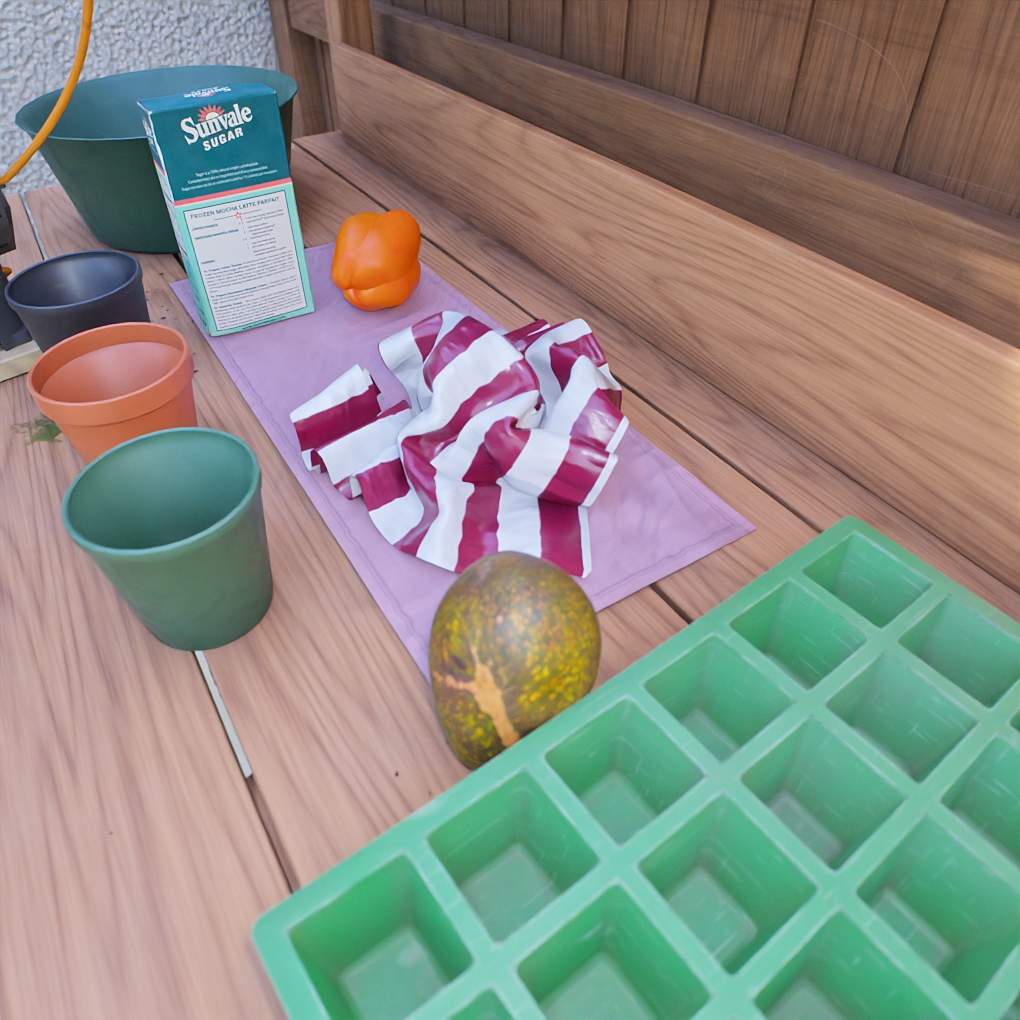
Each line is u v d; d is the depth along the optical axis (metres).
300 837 0.309
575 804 0.269
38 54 1.135
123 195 0.673
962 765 0.279
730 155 0.577
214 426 0.520
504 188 0.698
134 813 0.316
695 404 0.540
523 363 0.435
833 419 0.473
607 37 0.690
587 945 0.264
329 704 0.357
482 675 0.287
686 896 0.291
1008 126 0.437
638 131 0.652
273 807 0.319
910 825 0.262
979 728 0.291
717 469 0.486
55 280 0.534
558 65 0.729
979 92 0.444
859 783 0.288
